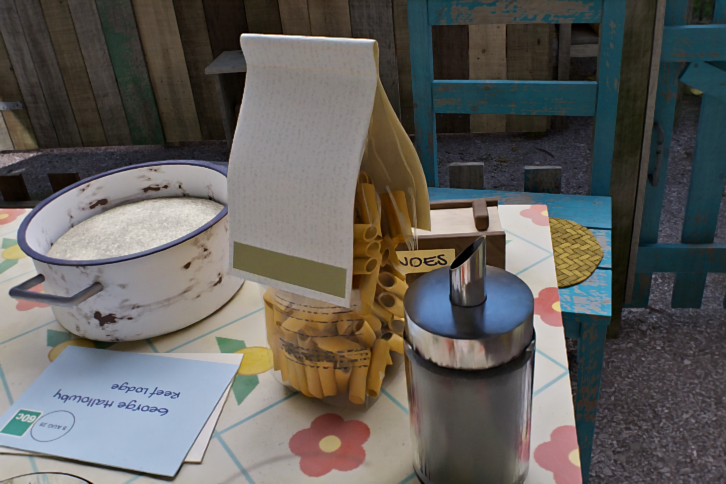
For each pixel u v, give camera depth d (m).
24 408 0.523
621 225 1.542
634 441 1.414
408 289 0.383
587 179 2.489
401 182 0.496
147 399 0.520
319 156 0.415
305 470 0.451
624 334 1.717
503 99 1.374
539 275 0.622
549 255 0.649
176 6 2.830
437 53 2.751
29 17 2.940
